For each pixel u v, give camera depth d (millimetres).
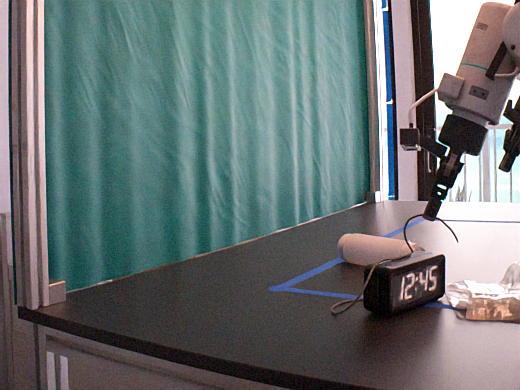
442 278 1067
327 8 2138
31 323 1110
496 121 1043
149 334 970
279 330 967
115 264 1326
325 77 2089
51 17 1251
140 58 1439
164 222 1452
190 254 1503
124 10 1408
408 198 3531
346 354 845
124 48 1398
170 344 923
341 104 2152
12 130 1153
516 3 940
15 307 2444
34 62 1166
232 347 902
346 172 2142
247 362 840
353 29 2279
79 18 1308
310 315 1033
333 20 2159
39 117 1153
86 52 1317
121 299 1167
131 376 965
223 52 1665
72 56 1287
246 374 832
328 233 1731
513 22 929
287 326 984
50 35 1245
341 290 1170
